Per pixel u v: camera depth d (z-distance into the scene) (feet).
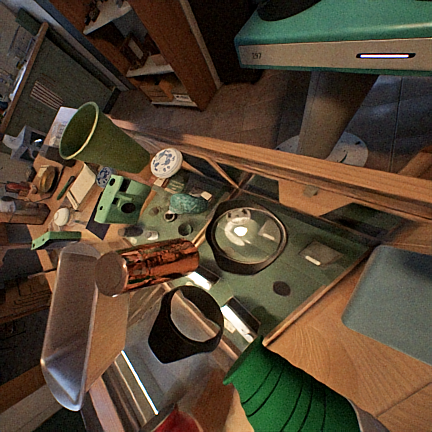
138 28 3.840
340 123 1.741
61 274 0.853
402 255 0.370
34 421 4.588
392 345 0.355
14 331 9.194
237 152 0.686
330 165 0.509
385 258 0.384
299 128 3.380
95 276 0.473
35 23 5.365
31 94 5.889
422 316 0.341
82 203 1.312
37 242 1.154
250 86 4.188
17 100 5.802
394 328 0.357
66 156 0.744
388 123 2.681
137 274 0.431
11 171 6.862
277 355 0.426
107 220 0.781
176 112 5.496
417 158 2.242
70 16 3.545
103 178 1.071
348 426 0.293
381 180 0.443
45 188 1.839
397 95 2.688
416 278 0.354
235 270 0.490
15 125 6.205
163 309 0.690
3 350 9.575
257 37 1.119
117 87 7.711
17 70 6.353
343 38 0.866
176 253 0.584
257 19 1.137
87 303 0.932
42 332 7.497
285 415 0.312
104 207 0.784
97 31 3.937
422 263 0.354
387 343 0.359
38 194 1.984
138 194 0.873
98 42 4.061
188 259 0.621
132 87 7.095
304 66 1.111
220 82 4.593
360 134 2.843
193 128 4.948
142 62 4.295
